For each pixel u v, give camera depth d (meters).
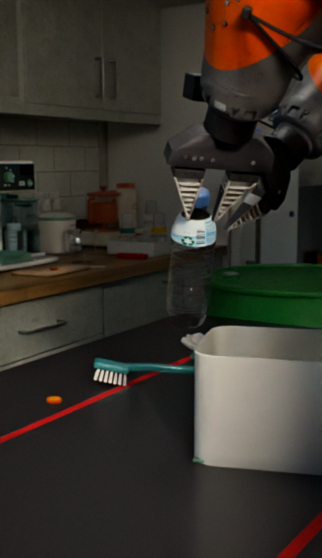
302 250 4.849
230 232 3.022
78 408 1.323
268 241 3.210
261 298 2.049
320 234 5.109
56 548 0.841
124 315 2.424
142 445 1.148
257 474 1.038
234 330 1.236
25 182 2.274
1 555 0.827
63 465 1.073
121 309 2.407
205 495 0.974
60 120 2.999
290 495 0.972
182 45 3.009
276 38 0.783
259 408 1.039
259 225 2.980
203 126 0.920
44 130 2.923
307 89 1.106
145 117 2.944
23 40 2.349
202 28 2.952
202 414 1.066
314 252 5.038
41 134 2.910
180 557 0.821
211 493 0.979
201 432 1.071
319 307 2.010
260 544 0.848
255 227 2.991
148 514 0.922
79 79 2.581
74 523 0.900
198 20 2.957
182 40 3.006
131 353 1.705
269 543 0.850
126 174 3.234
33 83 2.388
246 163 0.947
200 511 0.929
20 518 0.913
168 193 3.136
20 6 2.337
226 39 0.800
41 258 2.391
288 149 1.092
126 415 1.285
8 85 2.380
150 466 1.068
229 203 0.998
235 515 0.918
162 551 0.834
